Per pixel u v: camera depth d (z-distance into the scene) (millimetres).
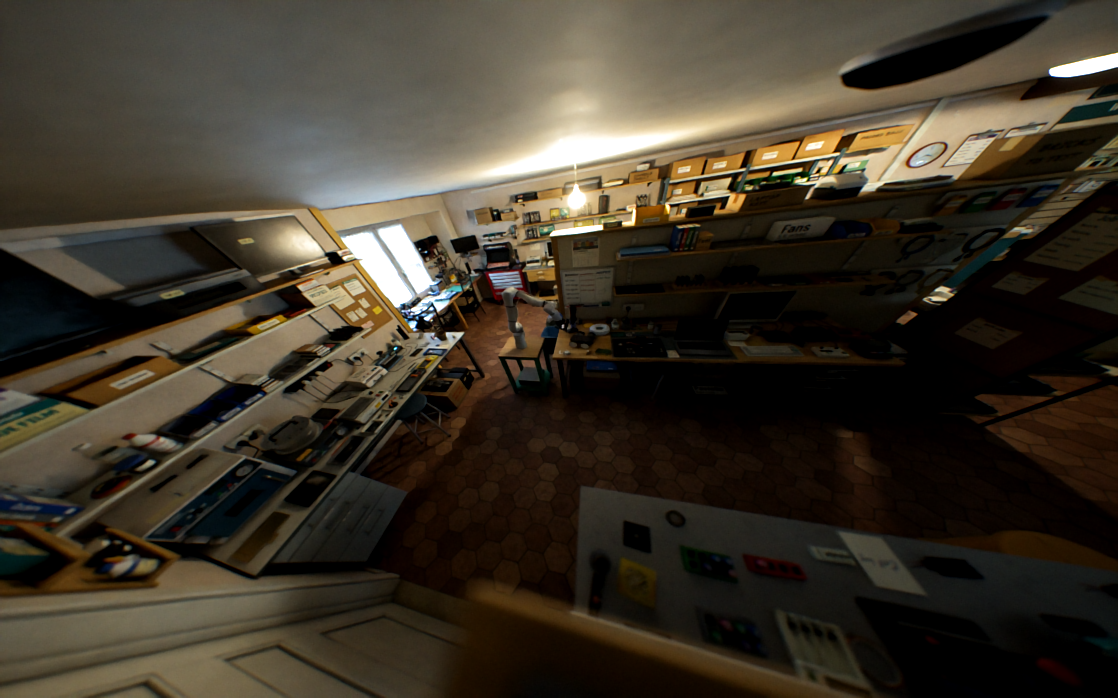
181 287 968
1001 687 531
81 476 948
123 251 1028
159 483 1029
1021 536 988
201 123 361
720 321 1709
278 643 780
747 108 1043
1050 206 2681
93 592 622
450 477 1929
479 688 114
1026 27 497
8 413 734
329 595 1047
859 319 1868
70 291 804
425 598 1350
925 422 1736
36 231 867
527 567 1396
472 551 1499
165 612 645
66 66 220
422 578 1425
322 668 723
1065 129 1058
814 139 2442
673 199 3054
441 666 871
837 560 725
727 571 719
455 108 476
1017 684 482
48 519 798
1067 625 550
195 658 634
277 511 1134
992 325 1396
